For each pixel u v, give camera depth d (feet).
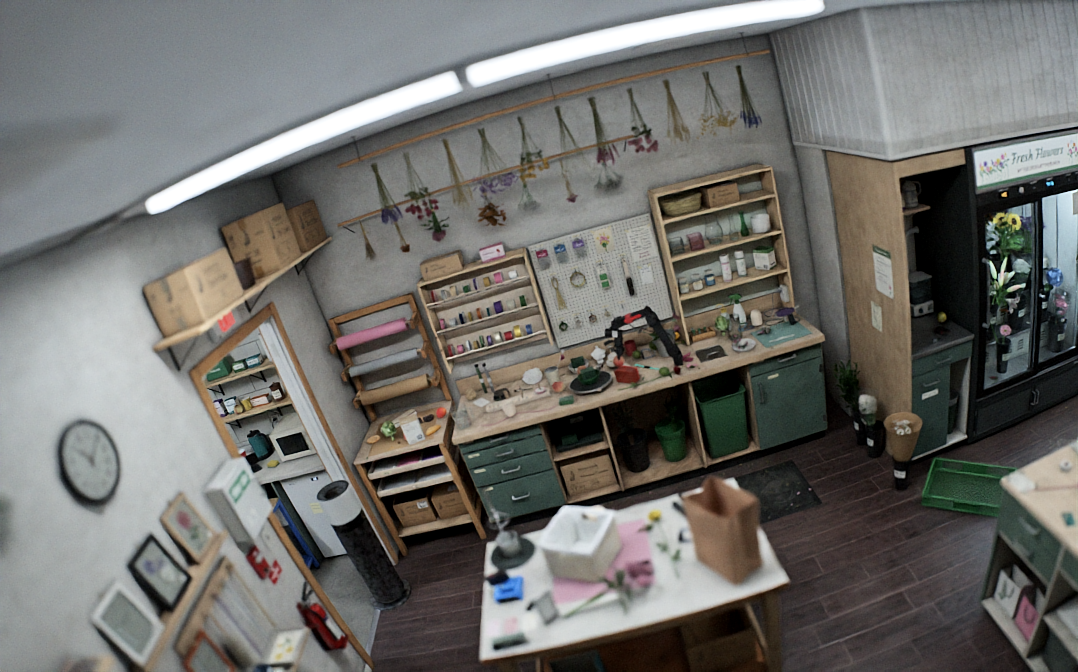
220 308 8.048
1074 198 9.771
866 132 9.691
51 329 5.408
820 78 10.641
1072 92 8.711
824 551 10.690
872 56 8.500
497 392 14.179
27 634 3.855
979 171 9.330
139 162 3.721
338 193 12.970
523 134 11.165
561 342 14.580
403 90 5.608
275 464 13.949
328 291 13.829
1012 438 11.367
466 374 14.870
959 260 10.508
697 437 13.837
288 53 2.705
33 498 4.559
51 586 4.413
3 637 3.548
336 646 9.411
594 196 13.417
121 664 4.958
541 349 14.743
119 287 6.866
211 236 9.645
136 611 5.451
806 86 11.385
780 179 13.471
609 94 12.552
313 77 3.627
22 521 4.311
